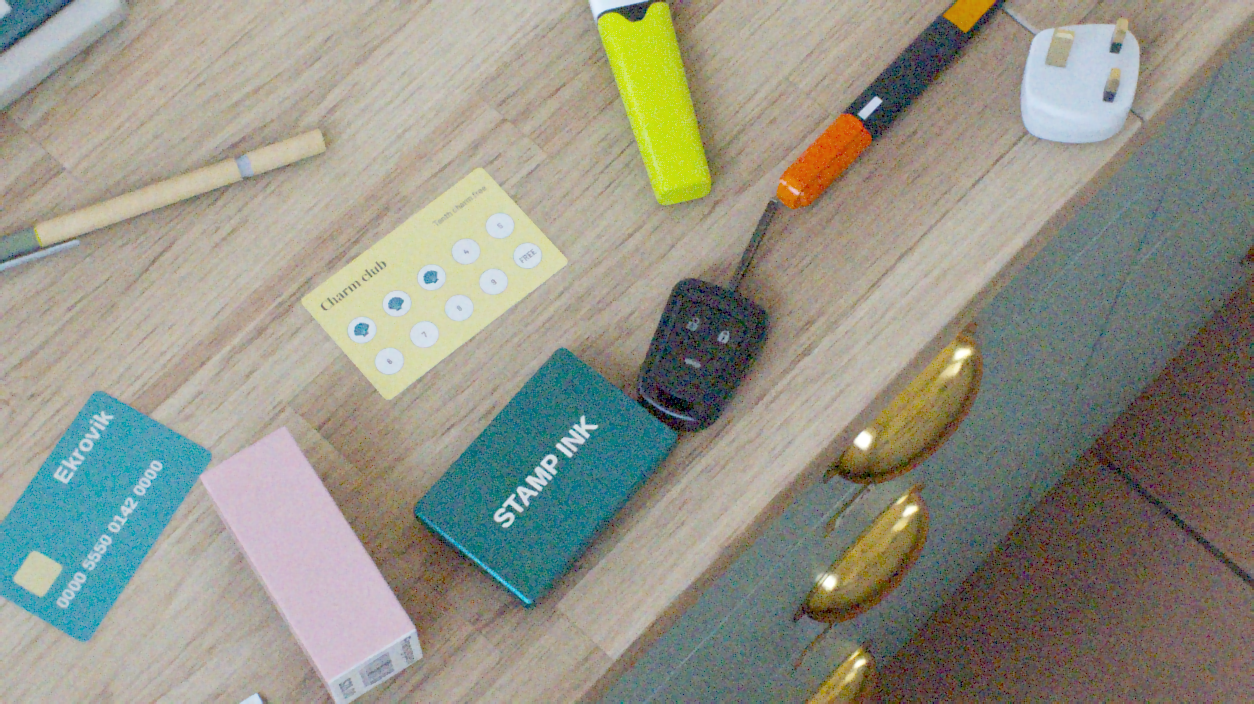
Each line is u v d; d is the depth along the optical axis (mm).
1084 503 1890
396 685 890
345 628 861
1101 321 1420
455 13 999
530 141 976
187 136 977
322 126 979
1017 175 970
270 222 962
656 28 978
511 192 967
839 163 960
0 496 919
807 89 985
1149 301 1521
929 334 944
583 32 995
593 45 993
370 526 914
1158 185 1251
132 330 945
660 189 953
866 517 1250
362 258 956
